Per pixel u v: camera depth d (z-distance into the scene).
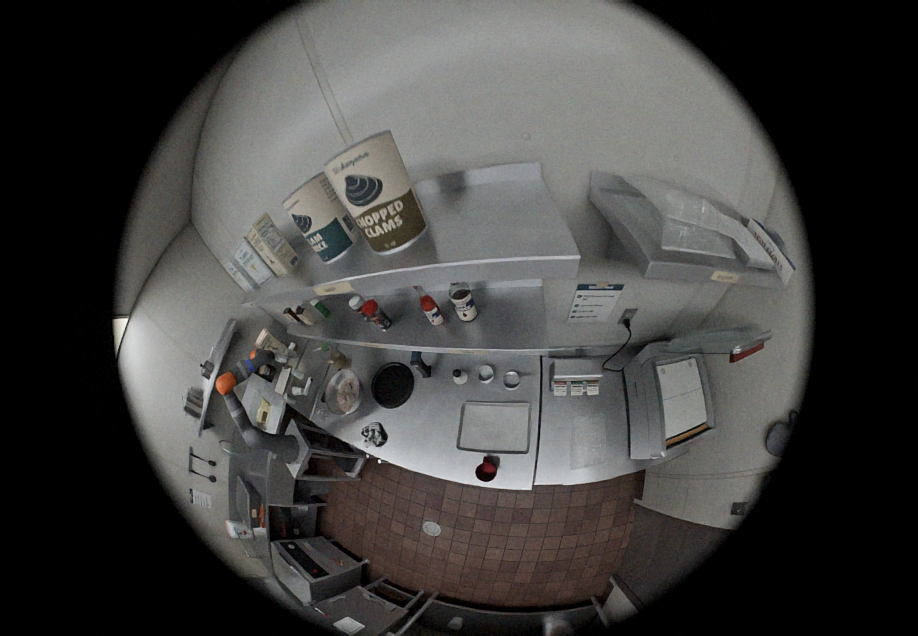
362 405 0.999
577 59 0.106
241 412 0.580
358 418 0.949
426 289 0.745
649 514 0.404
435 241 0.275
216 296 0.819
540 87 0.191
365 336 0.695
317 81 0.146
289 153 0.305
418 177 0.408
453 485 1.262
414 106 0.258
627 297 0.595
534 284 0.635
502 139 0.309
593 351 0.932
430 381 1.013
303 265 0.424
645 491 0.598
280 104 0.155
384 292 0.802
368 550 0.758
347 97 0.213
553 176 0.354
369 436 0.833
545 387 0.951
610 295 0.605
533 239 0.226
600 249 0.476
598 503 0.808
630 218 0.245
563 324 0.803
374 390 1.047
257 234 0.300
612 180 0.306
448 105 0.256
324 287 0.315
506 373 0.943
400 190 0.235
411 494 1.241
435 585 0.472
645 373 0.615
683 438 0.337
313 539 0.575
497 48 0.129
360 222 0.250
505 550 0.737
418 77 0.197
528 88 0.200
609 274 0.538
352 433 0.892
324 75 0.138
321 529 0.852
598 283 0.575
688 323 0.605
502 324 0.585
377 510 1.127
